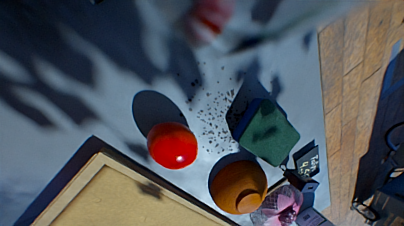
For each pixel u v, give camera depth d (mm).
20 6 91
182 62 134
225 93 163
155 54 125
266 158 205
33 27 96
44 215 154
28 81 109
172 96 147
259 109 158
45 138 131
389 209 2292
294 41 157
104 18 104
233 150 212
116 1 102
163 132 129
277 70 168
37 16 95
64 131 133
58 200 150
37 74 108
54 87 115
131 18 109
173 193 198
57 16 97
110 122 141
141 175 167
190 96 152
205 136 184
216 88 157
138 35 115
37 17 95
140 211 195
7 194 145
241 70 155
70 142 139
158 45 122
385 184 2217
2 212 153
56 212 157
